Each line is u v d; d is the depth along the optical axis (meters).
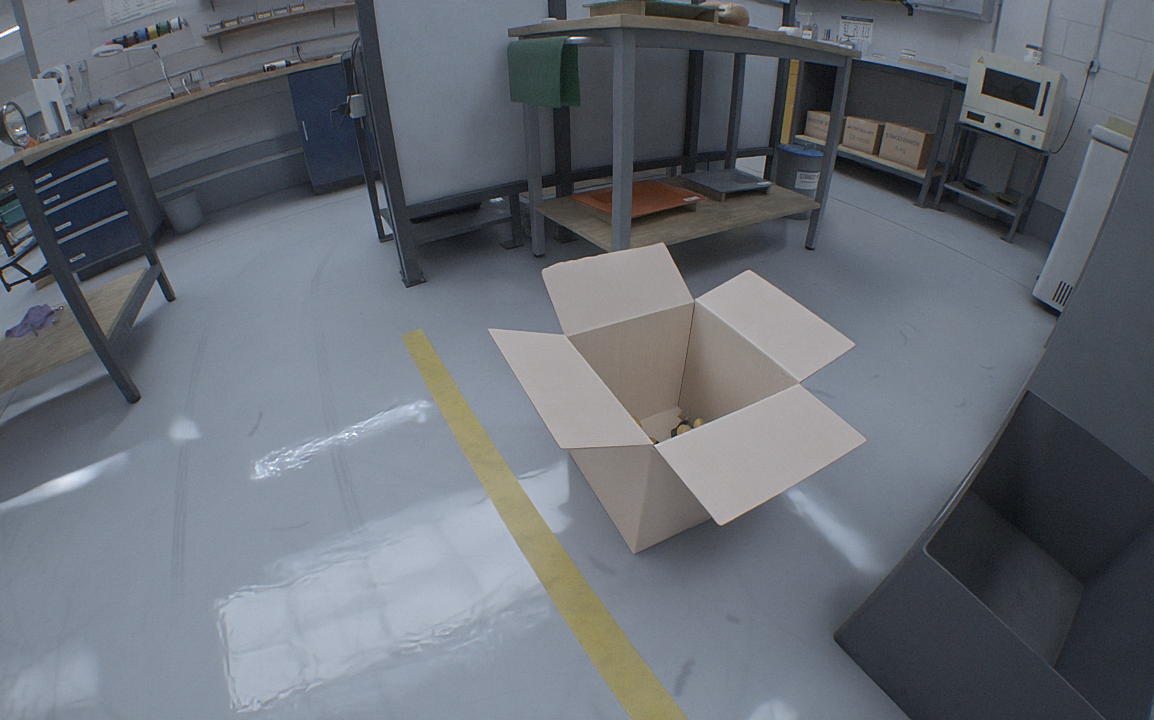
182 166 2.677
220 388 1.237
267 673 0.616
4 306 2.123
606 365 0.922
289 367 1.306
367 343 1.387
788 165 2.005
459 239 2.010
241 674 0.607
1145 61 1.125
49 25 1.573
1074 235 1.219
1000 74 1.928
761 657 0.635
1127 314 0.547
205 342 1.454
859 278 1.638
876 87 2.863
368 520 0.880
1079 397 0.685
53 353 1.073
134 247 2.345
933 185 2.797
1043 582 0.613
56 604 0.633
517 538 0.847
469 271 1.744
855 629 0.584
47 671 0.513
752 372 0.815
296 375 1.273
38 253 3.202
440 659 0.662
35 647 0.543
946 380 1.134
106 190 2.027
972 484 0.815
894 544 0.761
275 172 3.099
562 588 0.762
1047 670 0.300
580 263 0.888
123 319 1.244
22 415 1.144
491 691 0.621
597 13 1.114
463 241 1.989
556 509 0.898
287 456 1.019
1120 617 0.382
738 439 0.620
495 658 0.664
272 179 3.115
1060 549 0.626
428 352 1.333
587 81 1.614
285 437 1.070
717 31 1.015
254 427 1.100
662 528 0.788
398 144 1.417
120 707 0.508
